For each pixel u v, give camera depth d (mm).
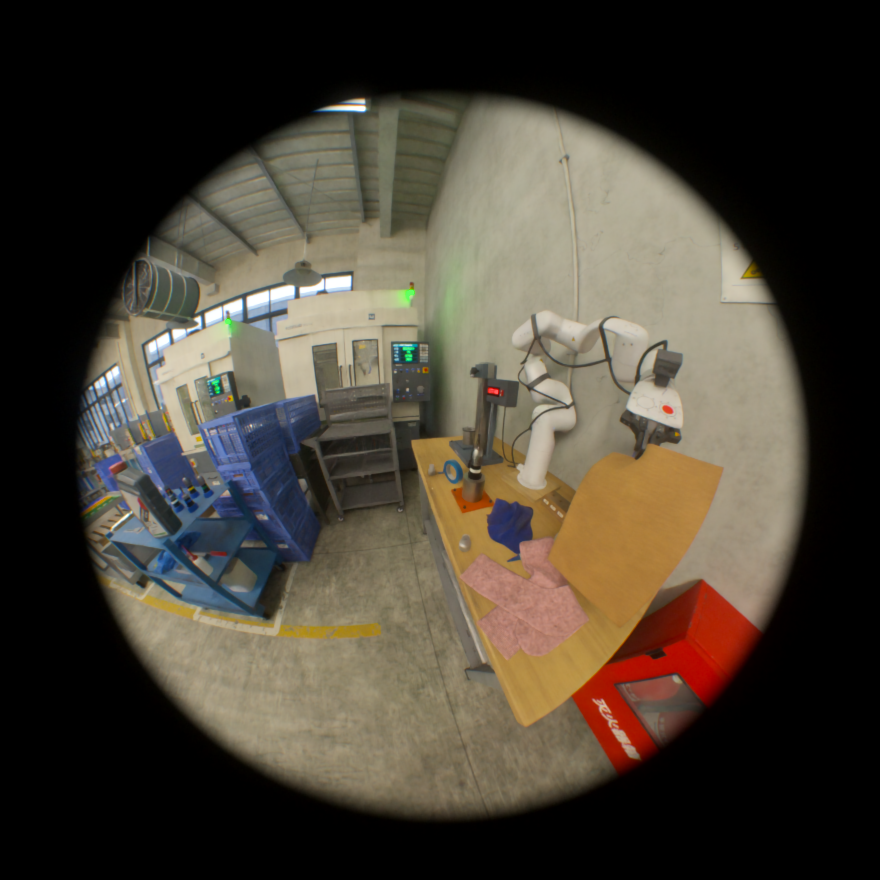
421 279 2518
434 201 1286
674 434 138
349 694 355
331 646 554
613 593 165
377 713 302
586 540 235
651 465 142
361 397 1318
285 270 1820
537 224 381
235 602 383
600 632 171
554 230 337
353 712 282
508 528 429
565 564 274
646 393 179
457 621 666
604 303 332
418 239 2051
